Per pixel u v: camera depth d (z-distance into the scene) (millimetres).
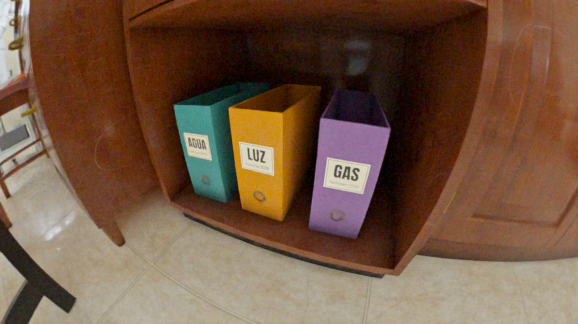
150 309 246
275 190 333
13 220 289
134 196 374
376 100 363
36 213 362
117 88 296
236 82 570
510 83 141
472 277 261
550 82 100
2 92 209
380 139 231
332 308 275
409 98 364
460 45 147
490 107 169
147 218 447
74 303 196
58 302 159
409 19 222
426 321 217
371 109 437
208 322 247
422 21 212
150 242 382
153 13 205
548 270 158
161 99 339
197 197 421
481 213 236
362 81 509
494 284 223
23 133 621
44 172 587
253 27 459
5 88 218
